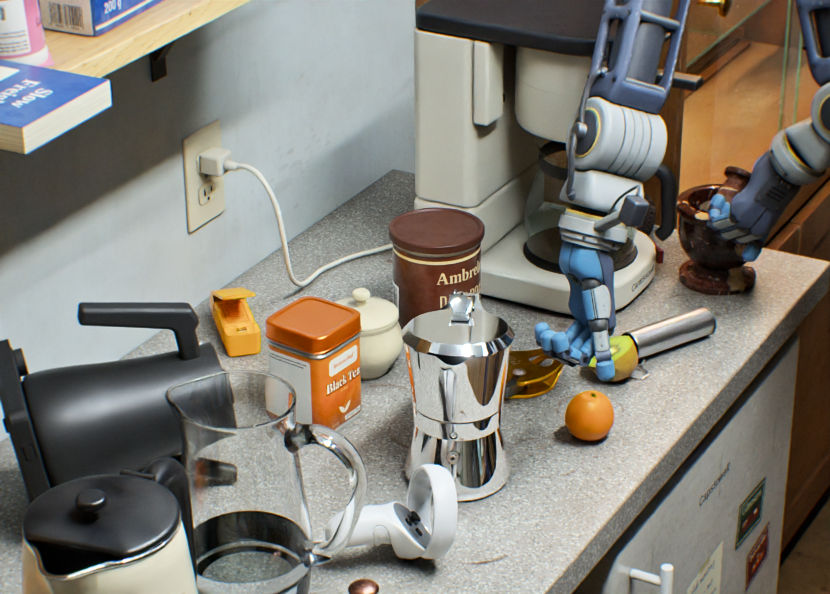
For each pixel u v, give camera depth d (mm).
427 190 2288
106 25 1704
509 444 2029
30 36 1625
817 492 3446
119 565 1479
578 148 1882
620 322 2262
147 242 2200
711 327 2212
